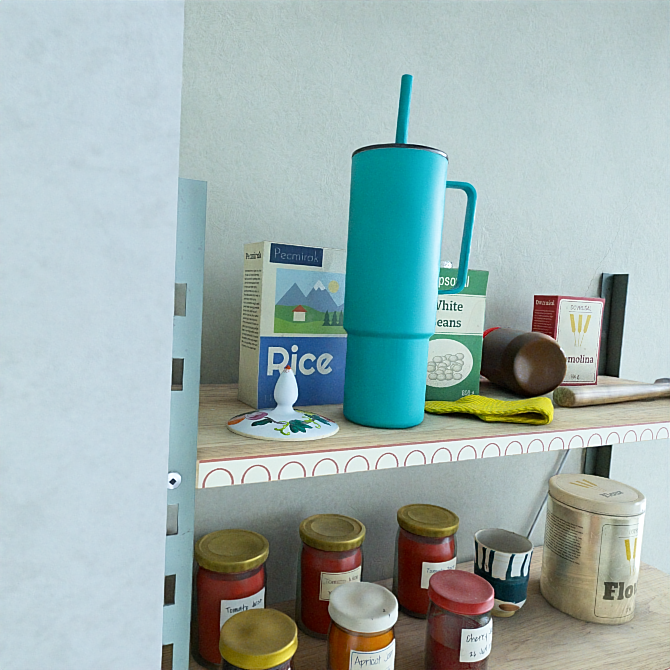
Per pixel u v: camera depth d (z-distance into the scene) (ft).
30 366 0.572
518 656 2.170
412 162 1.534
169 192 0.618
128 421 0.621
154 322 0.624
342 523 2.347
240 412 1.731
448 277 2.049
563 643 2.271
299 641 2.185
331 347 1.908
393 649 1.841
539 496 3.194
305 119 2.334
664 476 3.727
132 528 0.634
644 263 3.426
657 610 2.566
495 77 2.768
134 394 0.621
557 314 2.685
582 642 2.286
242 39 2.184
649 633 2.378
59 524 0.598
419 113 2.586
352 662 1.782
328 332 1.895
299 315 1.829
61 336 0.582
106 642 0.633
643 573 2.924
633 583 2.450
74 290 0.584
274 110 2.270
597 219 3.198
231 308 2.265
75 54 0.564
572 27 2.971
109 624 0.632
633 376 3.480
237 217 2.241
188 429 1.199
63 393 0.588
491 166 2.809
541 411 1.765
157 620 0.657
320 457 1.370
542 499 3.208
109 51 0.578
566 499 2.491
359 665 1.778
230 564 1.949
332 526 2.312
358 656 1.777
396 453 1.473
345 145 2.429
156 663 0.661
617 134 3.208
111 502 0.621
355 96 2.429
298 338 1.835
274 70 2.254
